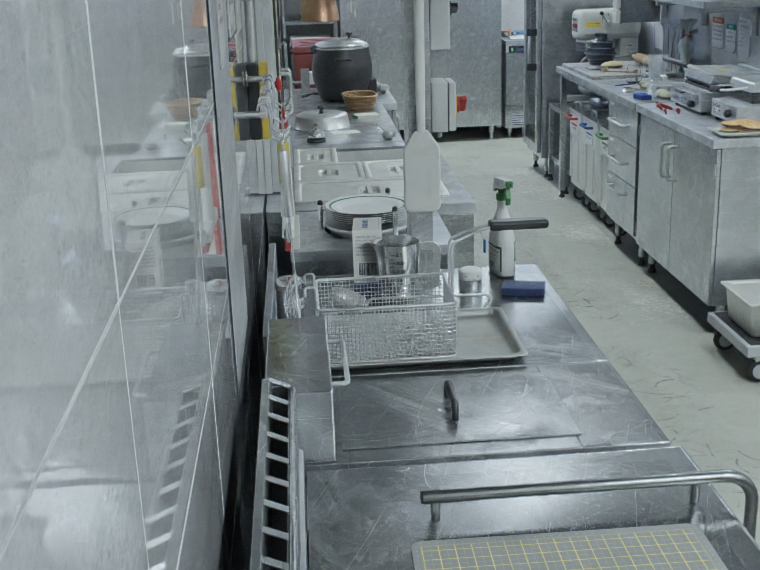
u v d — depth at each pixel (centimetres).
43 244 55.0
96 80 71.7
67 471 57.5
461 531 168.6
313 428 189.7
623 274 576.3
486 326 256.7
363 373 231.6
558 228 670.4
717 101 496.2
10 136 49.8
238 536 171.4
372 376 229.9
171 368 102.2
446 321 252.7
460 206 359.3
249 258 250.0
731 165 459.2
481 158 890.0
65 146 61.4
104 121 73.9
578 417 206.9
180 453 105.3
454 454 193.9
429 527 170.1
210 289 146.7
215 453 141.4
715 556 158.5
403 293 256.1
